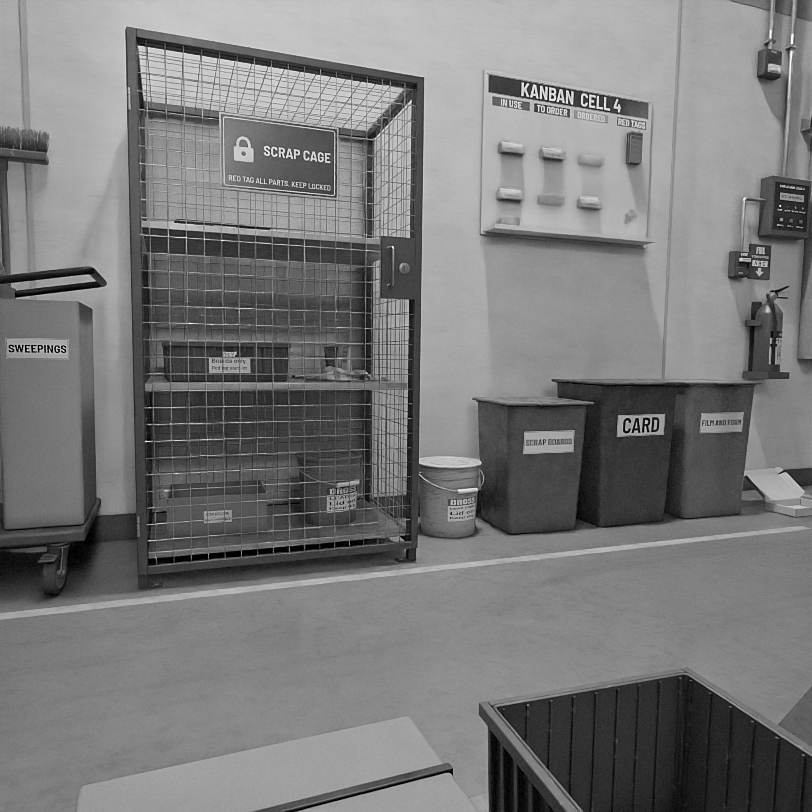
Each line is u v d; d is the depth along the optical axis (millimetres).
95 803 615
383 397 2749
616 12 2983
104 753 1144
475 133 2793
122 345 2383
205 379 1935
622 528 2690
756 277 3397
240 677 1417
